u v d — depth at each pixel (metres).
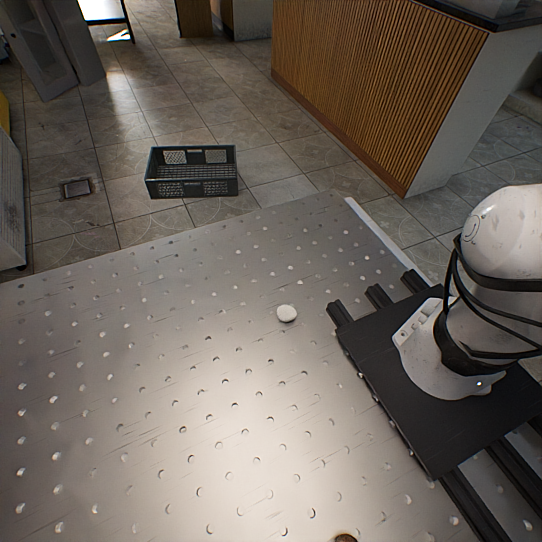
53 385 0.570
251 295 0.703
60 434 0.523
